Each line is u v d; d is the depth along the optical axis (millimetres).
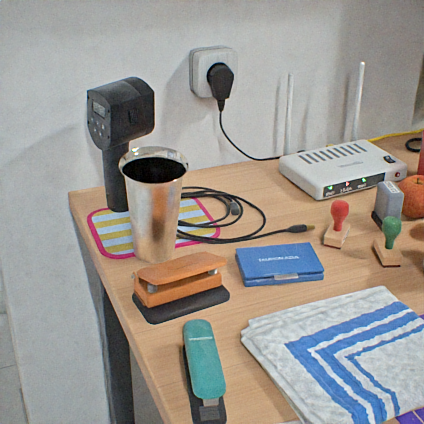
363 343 710
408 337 720
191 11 1007
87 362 1248
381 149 1122
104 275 858
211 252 899
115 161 941
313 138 1209
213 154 1141
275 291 823
